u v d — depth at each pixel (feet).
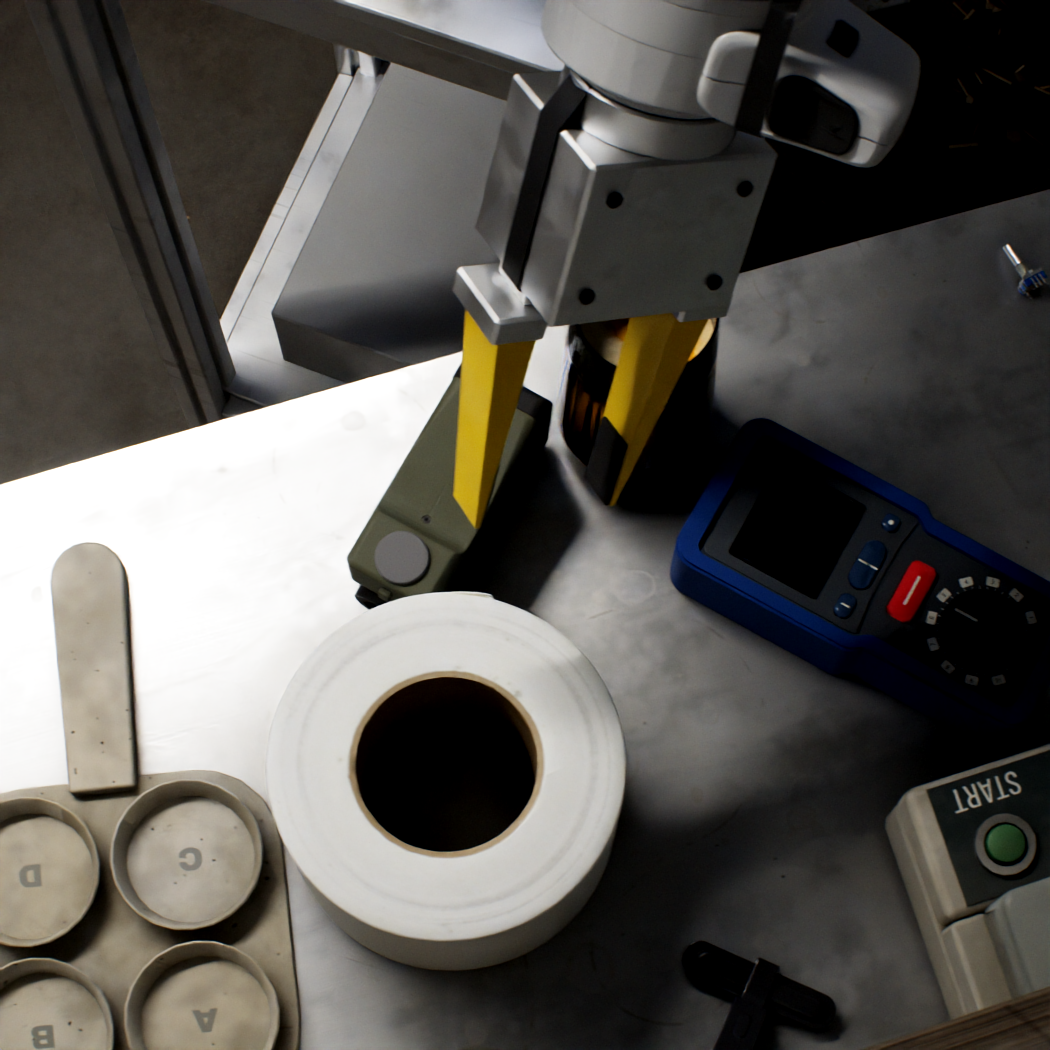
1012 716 3.373
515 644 3.222
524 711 3.192
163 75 7.225
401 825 3.497
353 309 6.072
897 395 3.700
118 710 3.520
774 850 3.476
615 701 3.552
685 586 3.556
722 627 3.585
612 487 3.001
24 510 3.661
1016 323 3.737
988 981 3.166
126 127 4.769
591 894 3.438
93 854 3.436
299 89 7.201
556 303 2.612
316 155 6.582
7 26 7.295
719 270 2.692
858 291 3.758
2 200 7.098
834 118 2.418
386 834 3.141
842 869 3.466
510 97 2.628
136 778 3.506
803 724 3.536
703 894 3.457
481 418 2.810
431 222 6.147
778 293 3.758
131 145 4.843
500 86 3.927
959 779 3.255
